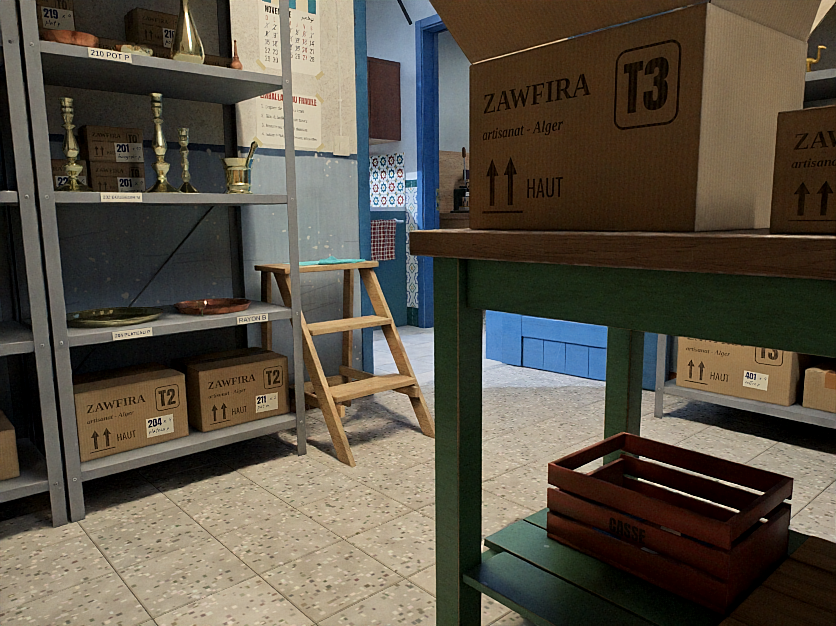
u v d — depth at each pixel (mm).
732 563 1050
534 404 2878
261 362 2241
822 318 710
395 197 4914
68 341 1752
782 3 895
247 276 2572
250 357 2296
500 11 973
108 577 1531
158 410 2022
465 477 1171
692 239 759
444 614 1231
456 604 1201
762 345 761
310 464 2212
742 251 718
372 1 4880
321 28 2673
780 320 743
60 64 1771
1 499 1687
